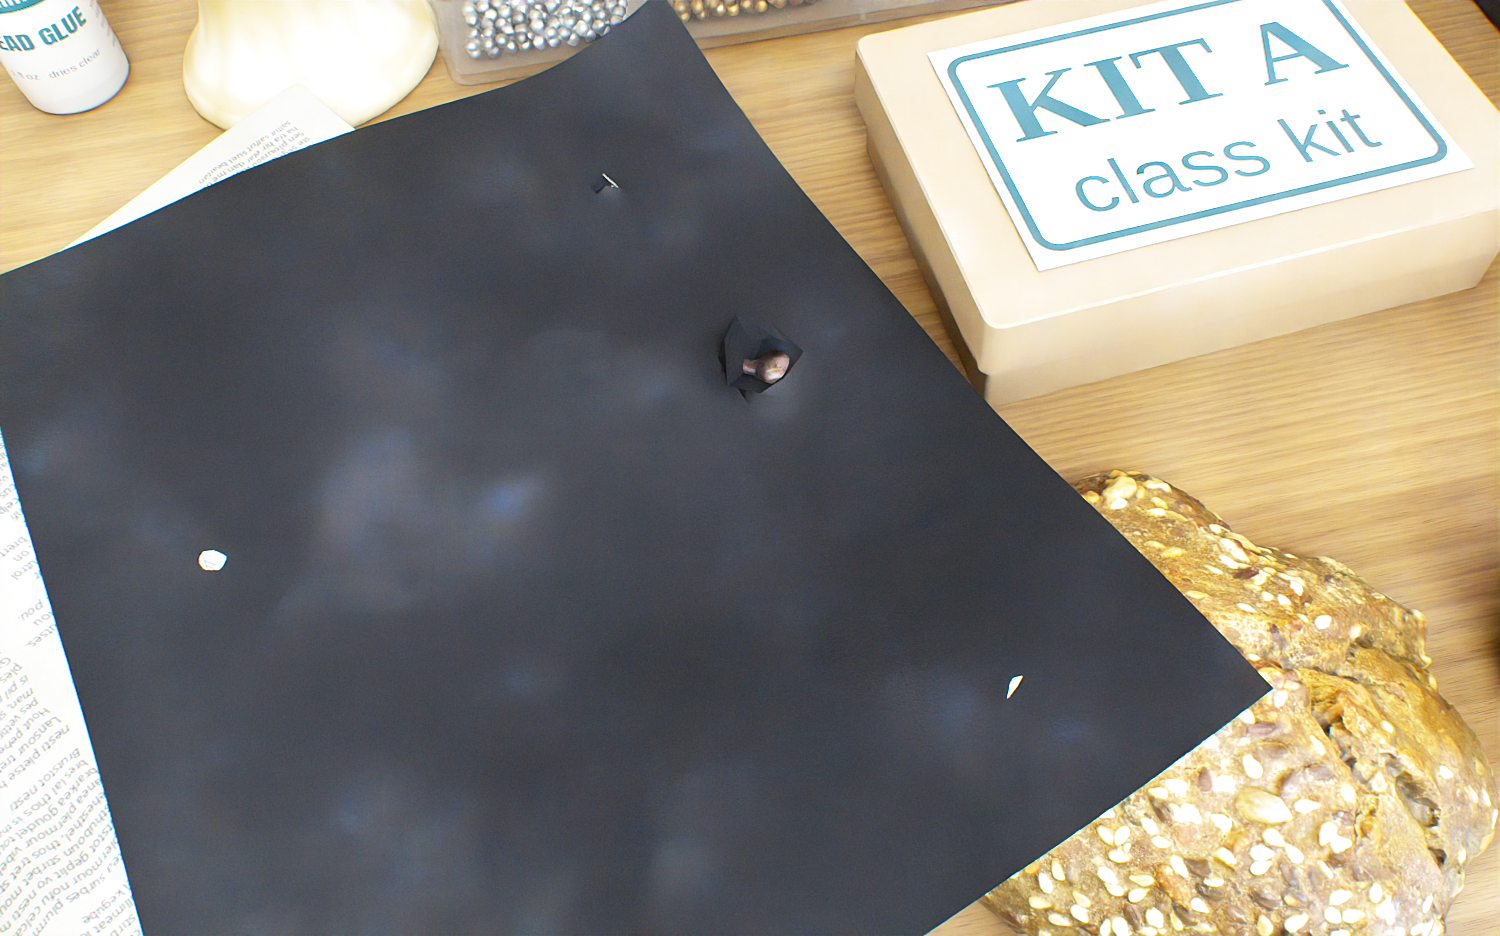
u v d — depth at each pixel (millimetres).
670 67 387
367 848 270
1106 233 308
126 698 289
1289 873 230
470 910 260
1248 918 232
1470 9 403
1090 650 250
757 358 334
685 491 312
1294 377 330
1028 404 330
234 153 375
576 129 380
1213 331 327
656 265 351
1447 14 402
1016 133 328
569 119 383
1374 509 308
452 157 371
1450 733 257
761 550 299
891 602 278
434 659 293
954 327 336
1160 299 302
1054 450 322
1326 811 232
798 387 321
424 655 294
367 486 316
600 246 354
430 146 374
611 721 277
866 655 270
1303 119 326
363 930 261
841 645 274
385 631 297
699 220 360
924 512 292
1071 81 337
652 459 318
